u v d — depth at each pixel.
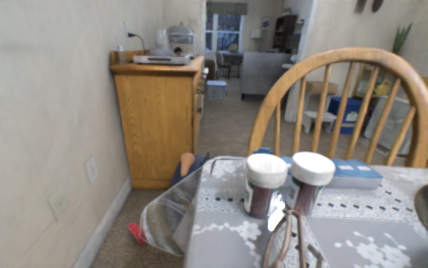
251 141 0.510
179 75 1.052
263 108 0.487
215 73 5.435
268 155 0.223
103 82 0.989
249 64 3.474
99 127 0.966
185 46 2.377
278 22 5.822
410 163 0.514
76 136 0.794
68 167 0.752
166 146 1.245
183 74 1.047
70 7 0.738
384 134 2.123
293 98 2.656
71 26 0.745
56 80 0.678
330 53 0.449
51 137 0.664
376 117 2.227
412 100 0.476
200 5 2.184
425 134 0.488
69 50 0.738
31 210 0.597
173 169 1.321
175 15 2.235
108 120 1.055
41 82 0.618
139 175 1.341
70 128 0.756
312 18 2.250
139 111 1.143
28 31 0.571
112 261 0.918
